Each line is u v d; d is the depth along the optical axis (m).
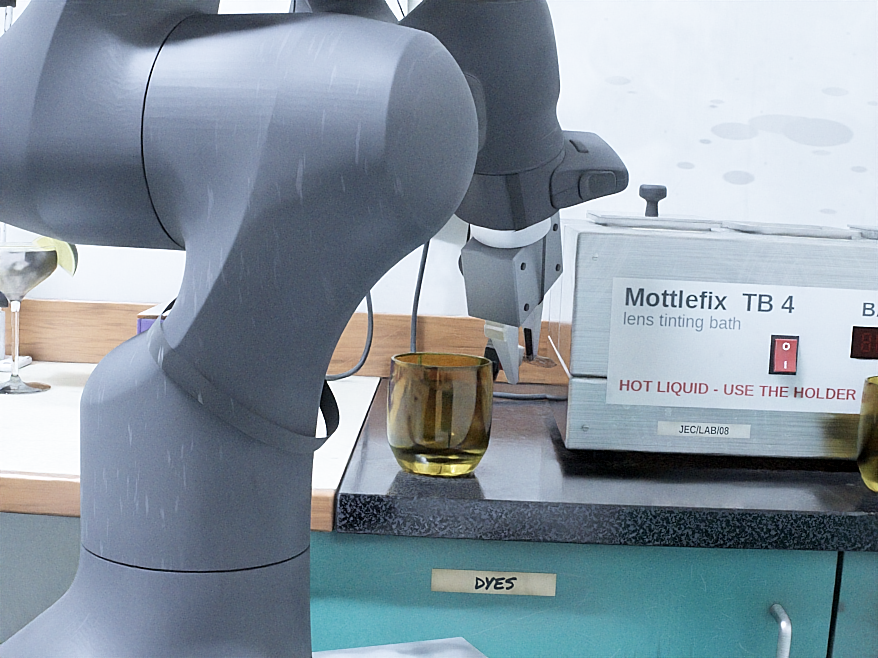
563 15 1.433
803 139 1.447
